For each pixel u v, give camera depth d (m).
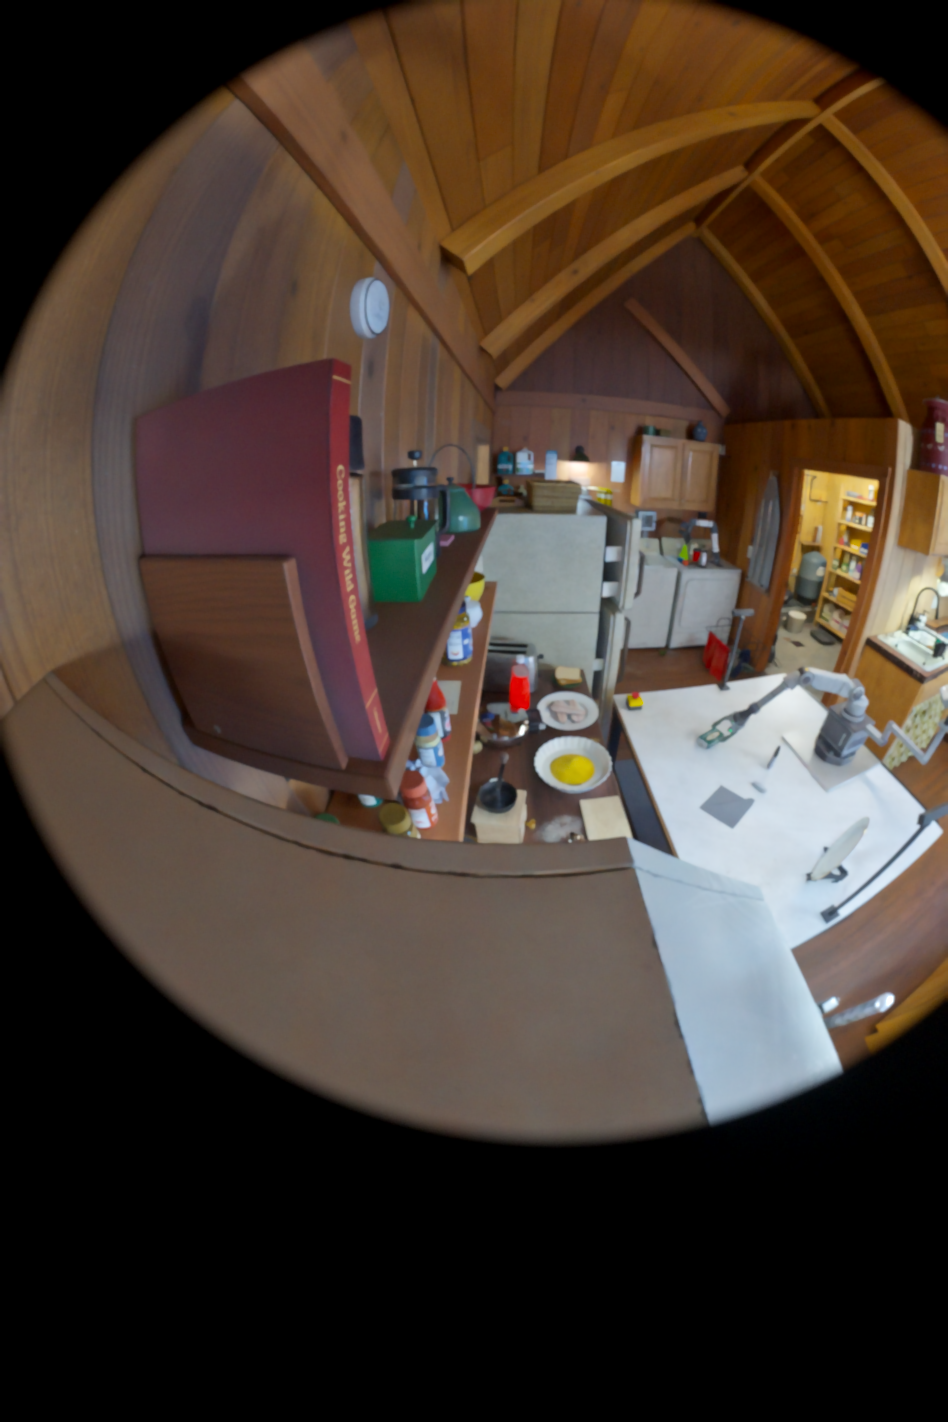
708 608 3.636
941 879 0.606
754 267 2.987
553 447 3.856
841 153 0.779
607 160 0.797
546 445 3.843
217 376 0.233
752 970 0.052
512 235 0.974
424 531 0.538
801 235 1.964
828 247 1.893
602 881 0.069
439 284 1.018
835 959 0.559
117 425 0.117
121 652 0.134
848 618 3.682
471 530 1.007
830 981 0.440
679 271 3.315
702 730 1.536
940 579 1.617
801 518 4.357
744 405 3.869
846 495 3.660
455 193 0.684
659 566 3.559
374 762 0.225
